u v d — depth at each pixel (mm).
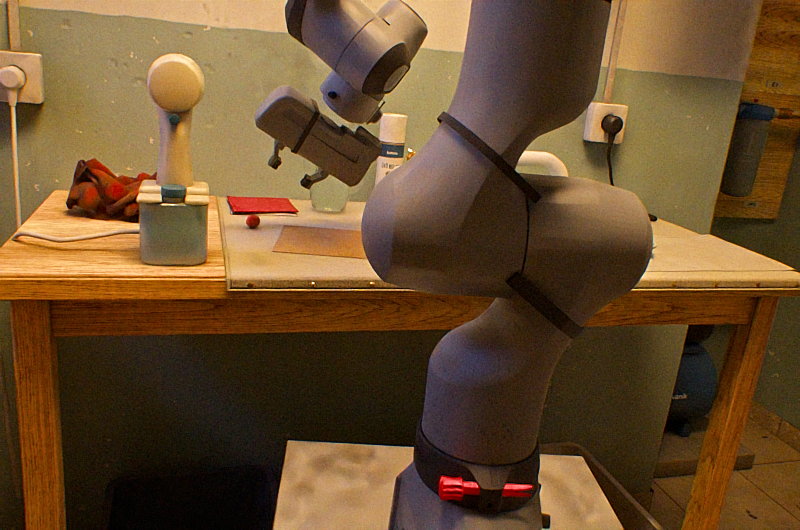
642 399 1816
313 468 803
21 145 1236
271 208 1253
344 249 1058
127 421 1448
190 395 1469
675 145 1608
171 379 1447
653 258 1190
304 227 1167
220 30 1268
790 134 2359
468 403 582
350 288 944
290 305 972
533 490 612
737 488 2111
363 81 914
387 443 1641
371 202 557
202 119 1306
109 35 1221
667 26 1509
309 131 1043
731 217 2424
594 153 1555
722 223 2422
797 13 2222
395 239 532
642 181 1612
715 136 1631
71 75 1224
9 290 826
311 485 771
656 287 1085
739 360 1234
